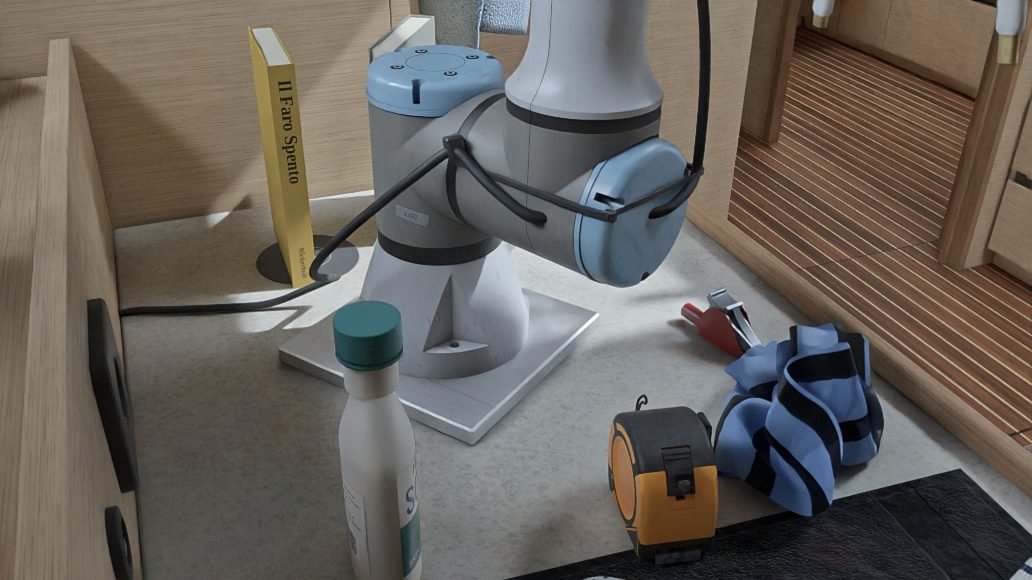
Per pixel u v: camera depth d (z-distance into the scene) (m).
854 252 2.507
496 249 0.663
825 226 2.636
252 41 0.773
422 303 0.649
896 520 0.565
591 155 0.516
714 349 0.726
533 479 0.600
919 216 2.696
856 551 0.544
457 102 0.587
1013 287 2.357
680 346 0.729
